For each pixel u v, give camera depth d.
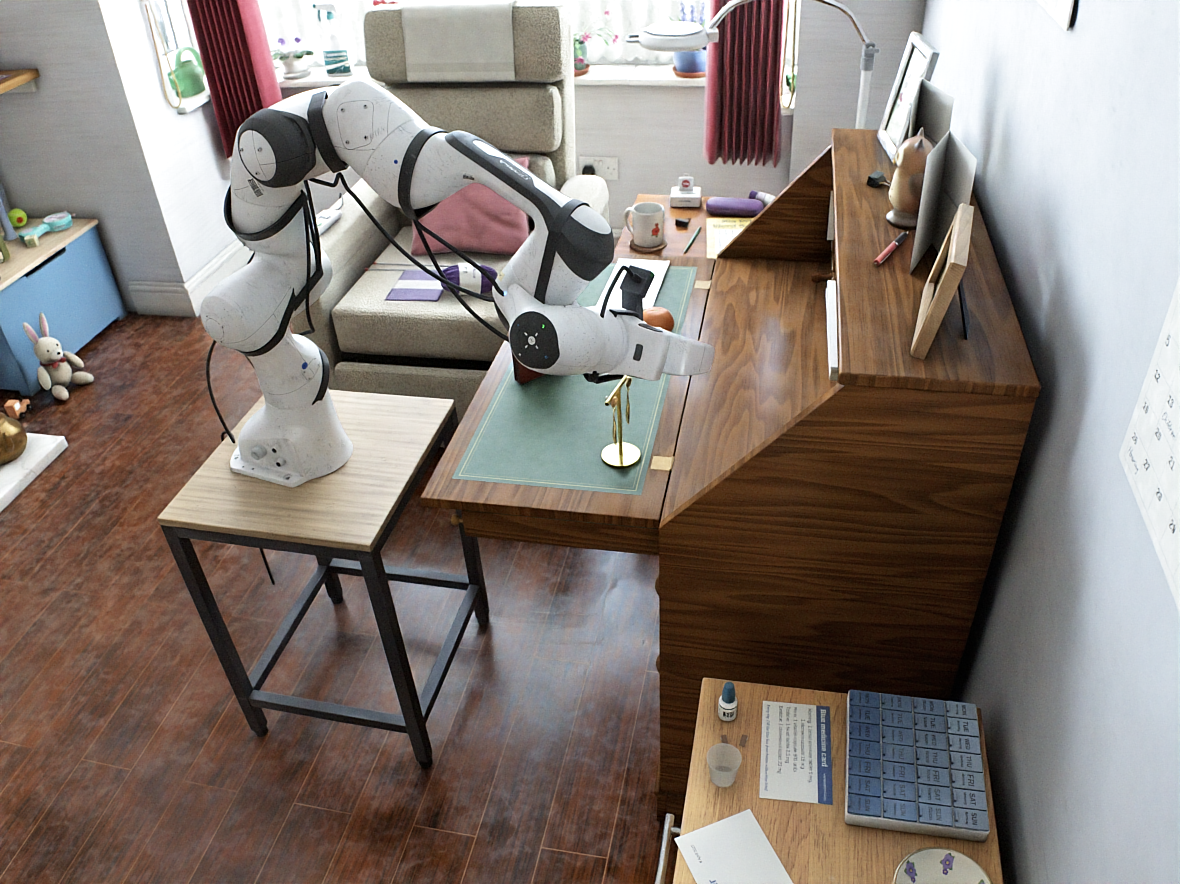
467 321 2.403
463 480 1.415
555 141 2.652
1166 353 0.738
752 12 2.937
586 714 1.948
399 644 1.644
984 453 1.124
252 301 1.407
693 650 1.439
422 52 2.575
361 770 1.857
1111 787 0.786
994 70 1.507
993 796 1.167
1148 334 0.798
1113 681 0.810
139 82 3.077
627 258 2.011
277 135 1.165
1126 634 0.791
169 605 2.260
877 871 1.023
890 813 1.055
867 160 1.652
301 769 1.864
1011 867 1.052
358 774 1.850
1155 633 0.731
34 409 3.030
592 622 2.158
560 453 1.457
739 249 1.972
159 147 3.219
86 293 3.320
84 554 2.427
